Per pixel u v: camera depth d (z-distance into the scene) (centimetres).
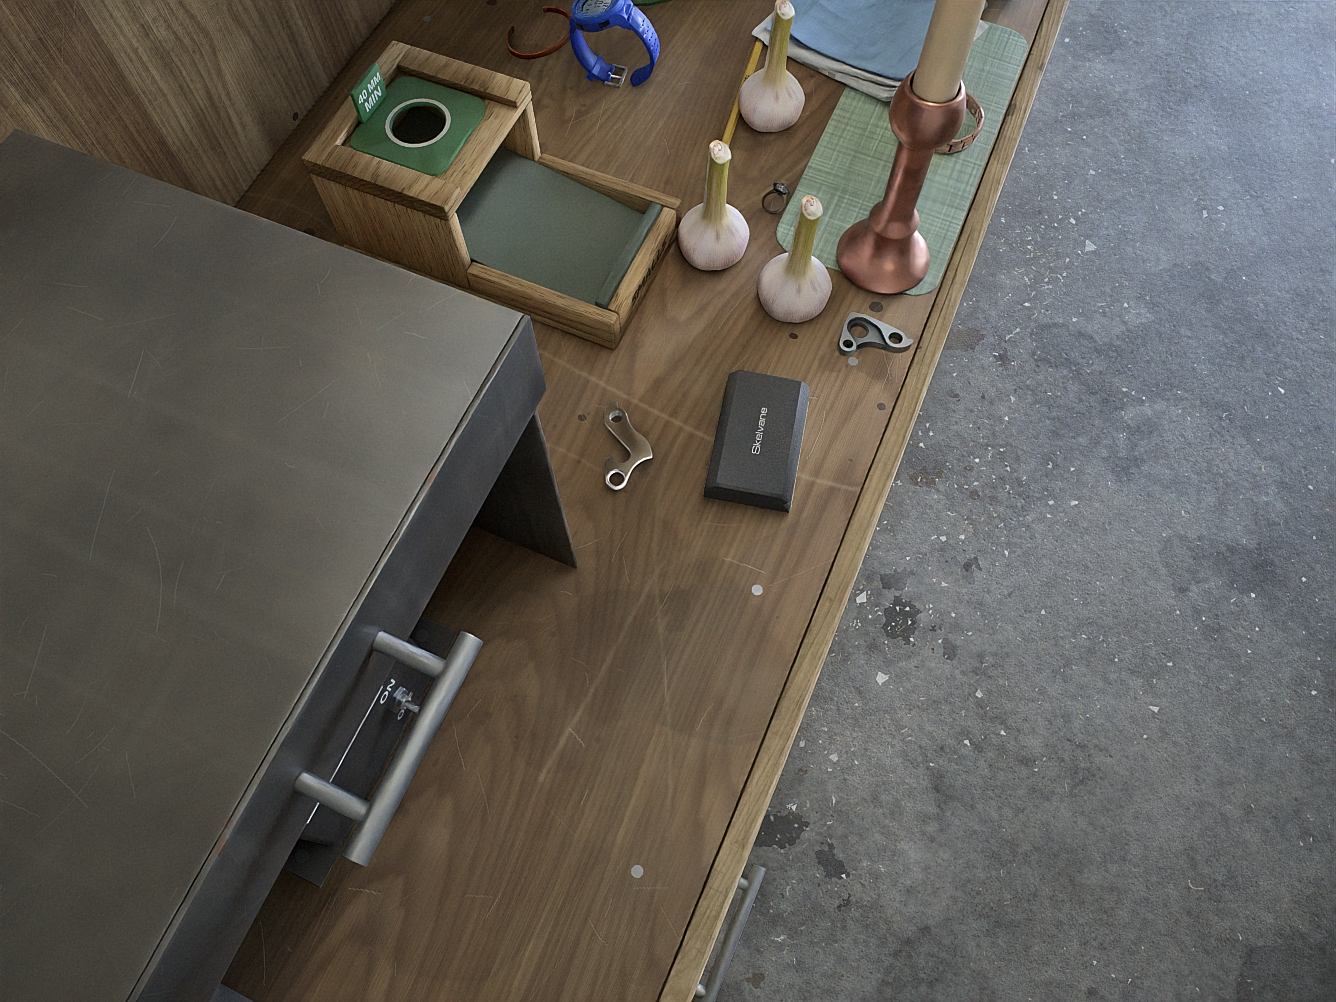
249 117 77.9
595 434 71.6
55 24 58.3
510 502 60.4
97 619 34.4
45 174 42.9
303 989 56.7
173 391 38.2
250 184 81.2
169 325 39.5
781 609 66.1
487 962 57.4
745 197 80.4
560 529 60.9
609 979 57.0
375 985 56.8
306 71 82.2
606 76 85.6
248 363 38.7
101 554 35.4
